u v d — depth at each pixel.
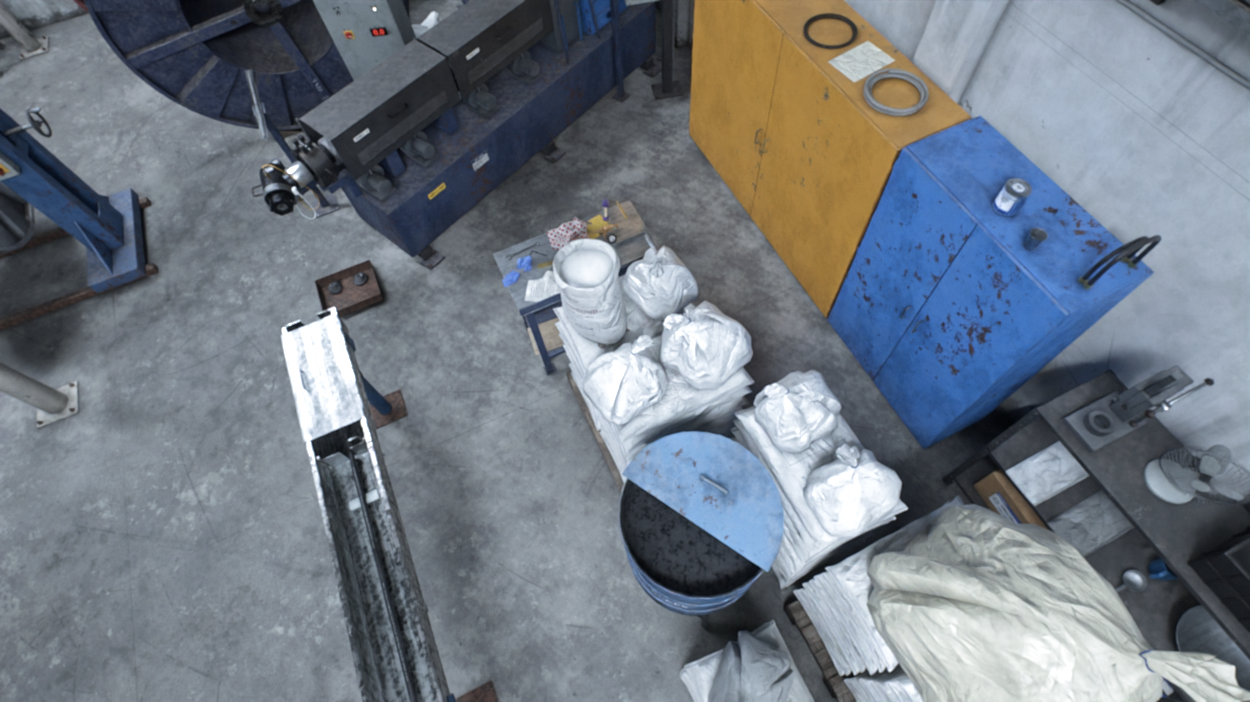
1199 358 2.770
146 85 6.355
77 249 5.334
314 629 3.762
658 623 3.675
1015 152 3.034
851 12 3.681
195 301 4.999
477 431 4.326
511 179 5.455
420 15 6.678
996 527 2.429
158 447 4.398
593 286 3.009
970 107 3.365
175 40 4.877
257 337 4.800
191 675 3.676
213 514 4.141
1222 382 2.719
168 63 5.050
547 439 4.270
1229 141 2.340
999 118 3.225
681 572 2.674
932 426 3.830
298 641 3.734
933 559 2.478
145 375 4.690
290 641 3.737
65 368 4.758
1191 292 2.688
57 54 6.691
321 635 3.743
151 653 3.746
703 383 2.981
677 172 5.390
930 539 2.627
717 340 2.873
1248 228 2.396
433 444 4.297
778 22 3.673
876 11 3.712
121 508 4.195
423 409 4.429
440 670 2.796
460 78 4.552
